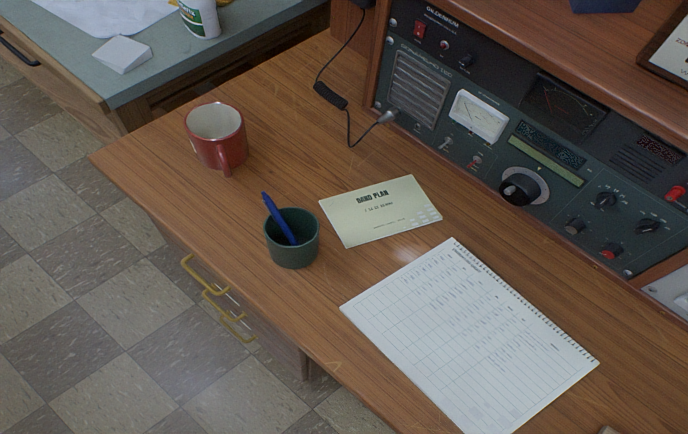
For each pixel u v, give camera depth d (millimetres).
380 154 863
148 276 1545
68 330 1463
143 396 1391
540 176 724
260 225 795
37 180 1678
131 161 839
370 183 837
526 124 669
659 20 589
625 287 763
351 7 884
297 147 863
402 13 680
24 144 1739
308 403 1399
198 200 811
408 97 797
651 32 580
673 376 714
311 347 714
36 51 923
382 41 741
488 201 830
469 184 843
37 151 1728
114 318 1484
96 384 1400
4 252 1562
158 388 1402
